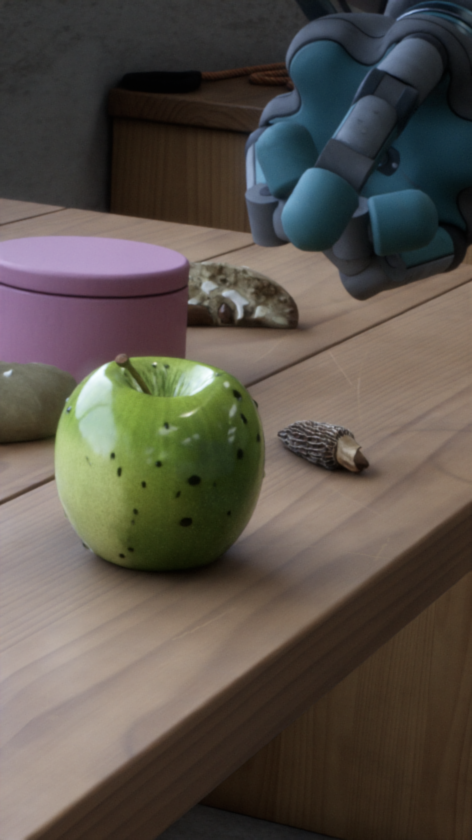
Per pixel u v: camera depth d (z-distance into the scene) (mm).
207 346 1110
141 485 730
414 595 826
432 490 886
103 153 2234
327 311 1214
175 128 2196
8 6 2000
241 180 2185
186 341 1118
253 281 1154
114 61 2215
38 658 676
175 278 1005
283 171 879
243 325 1161
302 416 986
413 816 2345
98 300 984
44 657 678
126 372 764
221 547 760
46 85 2095
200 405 739
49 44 2085
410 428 979
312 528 825
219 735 665
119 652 686
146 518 735
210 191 2203
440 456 937
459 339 1167
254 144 948
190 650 692
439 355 1126
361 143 832
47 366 940
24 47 2042
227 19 2447
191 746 646
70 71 2134
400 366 1096
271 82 2330
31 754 606
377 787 2352
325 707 2346
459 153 925
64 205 2179
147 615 720
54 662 674
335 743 2355
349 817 2379
